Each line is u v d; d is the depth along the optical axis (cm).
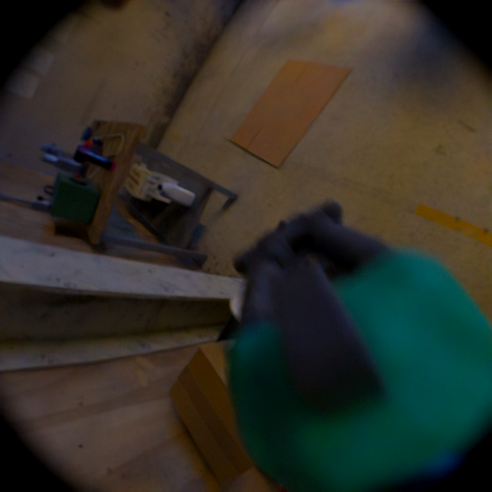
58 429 34.9
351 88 127.8
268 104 167.3
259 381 6.3
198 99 234.5
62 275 44.7
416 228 97.3
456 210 87.6
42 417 34.9
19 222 95.2
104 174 116.2
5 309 40.8
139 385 56.8
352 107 125.8
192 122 230.6
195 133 222.0
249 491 41.6
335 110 132.5
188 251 162.0
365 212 113.1
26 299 43.9
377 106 116.4
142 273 68.4
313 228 11.7
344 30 137.0
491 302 74.0
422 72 102.1
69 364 49.5
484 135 82.1
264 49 185.5
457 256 85.0
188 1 199.8
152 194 173.2
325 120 135.7
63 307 51.7
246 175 167.8
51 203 100.0
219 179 185.2
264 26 193.8
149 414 50.1
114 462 35.3
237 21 227.7
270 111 164.6
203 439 40.0
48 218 117.6
